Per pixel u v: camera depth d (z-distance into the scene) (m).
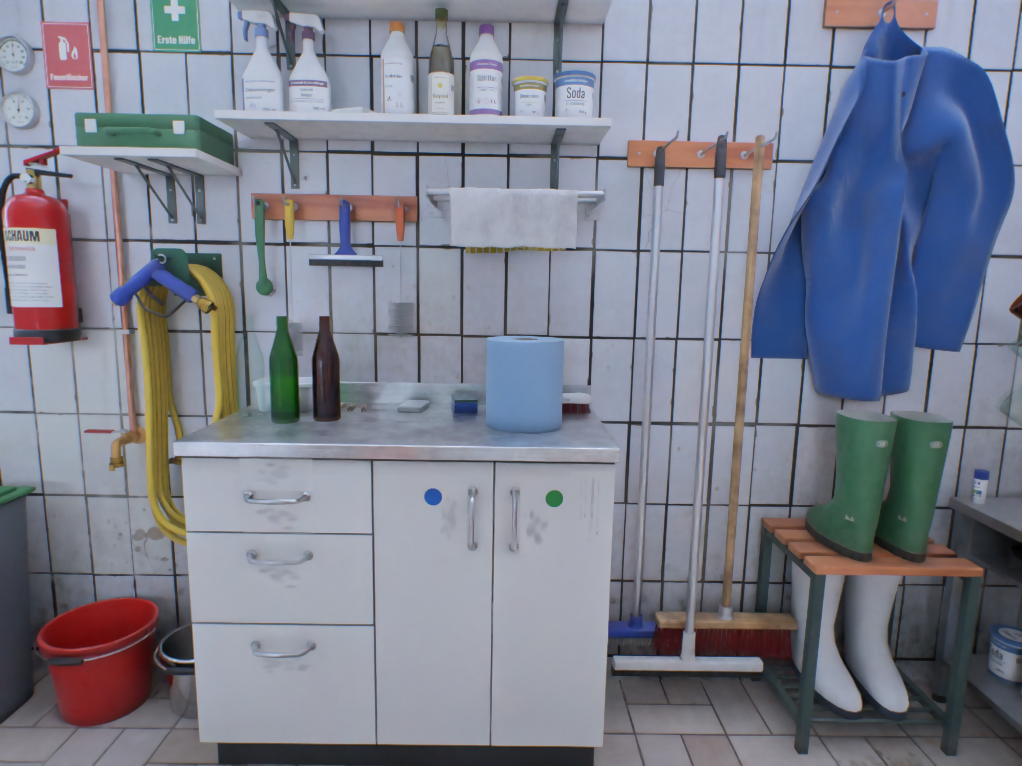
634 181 1.775
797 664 1.848
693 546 1.732
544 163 1.765
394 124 1.562
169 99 1.732
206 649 1.467
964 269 1.696
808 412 1.882
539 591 1.450
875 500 1.582
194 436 1.418
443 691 1.488
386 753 1.589
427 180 1.771
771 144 1.745
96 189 1.768
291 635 1.463
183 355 1.842
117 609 1.911
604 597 1.454
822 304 1.747
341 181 1.769
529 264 1.808
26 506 1.910
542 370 1.488
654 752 1.657
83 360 1.842
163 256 1.612
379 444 1.377
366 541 1.429
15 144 1.748
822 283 1.731
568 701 1.494
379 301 1.822
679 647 1.997
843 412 1.684
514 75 1.729
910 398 1.878
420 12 1.650
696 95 1.740
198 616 1.454
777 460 1.904
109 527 1.922
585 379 1.861
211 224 1.785
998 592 1.976
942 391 1.875
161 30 1.702
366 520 1.421
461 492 1.412
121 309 1.791
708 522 1.935
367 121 1.538
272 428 1.509
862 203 1.701
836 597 1.765
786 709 1.836
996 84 1.742
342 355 1.845
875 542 1.725
